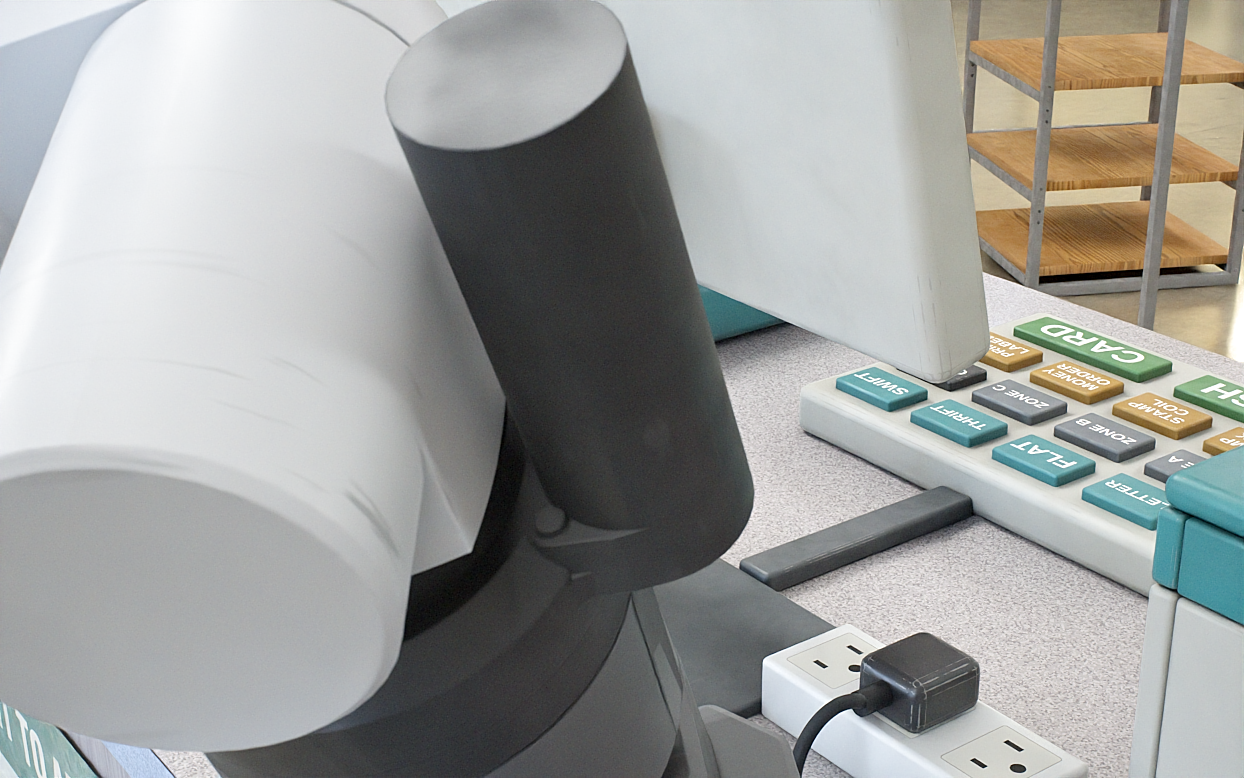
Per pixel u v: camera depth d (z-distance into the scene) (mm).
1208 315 3852
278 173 248
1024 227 4217
